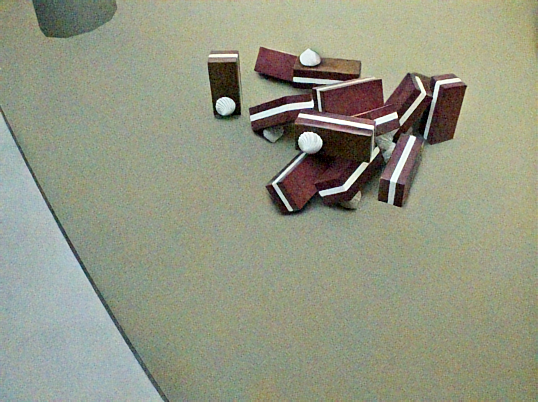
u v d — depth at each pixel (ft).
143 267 2.819
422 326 2.503
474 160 3.236
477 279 2.657
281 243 2.884
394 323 2.525
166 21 4.571
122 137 3.533
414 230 2.896
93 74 4.078
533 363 2.311
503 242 2.803
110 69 4.106
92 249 2.913
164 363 2.443
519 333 2.427
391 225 2.927
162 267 2.814
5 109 3.866
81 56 4.283
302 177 2.965
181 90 3.846
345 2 4.658
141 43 4.341
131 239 2.949
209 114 3.640
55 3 4.296
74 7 4.365
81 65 4.186
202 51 4.187
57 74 4.128
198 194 3.150
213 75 3.410
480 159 3.240
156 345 2.508
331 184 2.911
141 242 2.932
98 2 4.480
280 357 2.443
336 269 2.755
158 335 2.544
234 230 2.959
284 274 2.751
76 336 2.102
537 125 3.446
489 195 3.037
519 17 4.486
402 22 4.393
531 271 2.662
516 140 3.348
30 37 4.618
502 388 2.246
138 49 4.279
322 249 2.844
